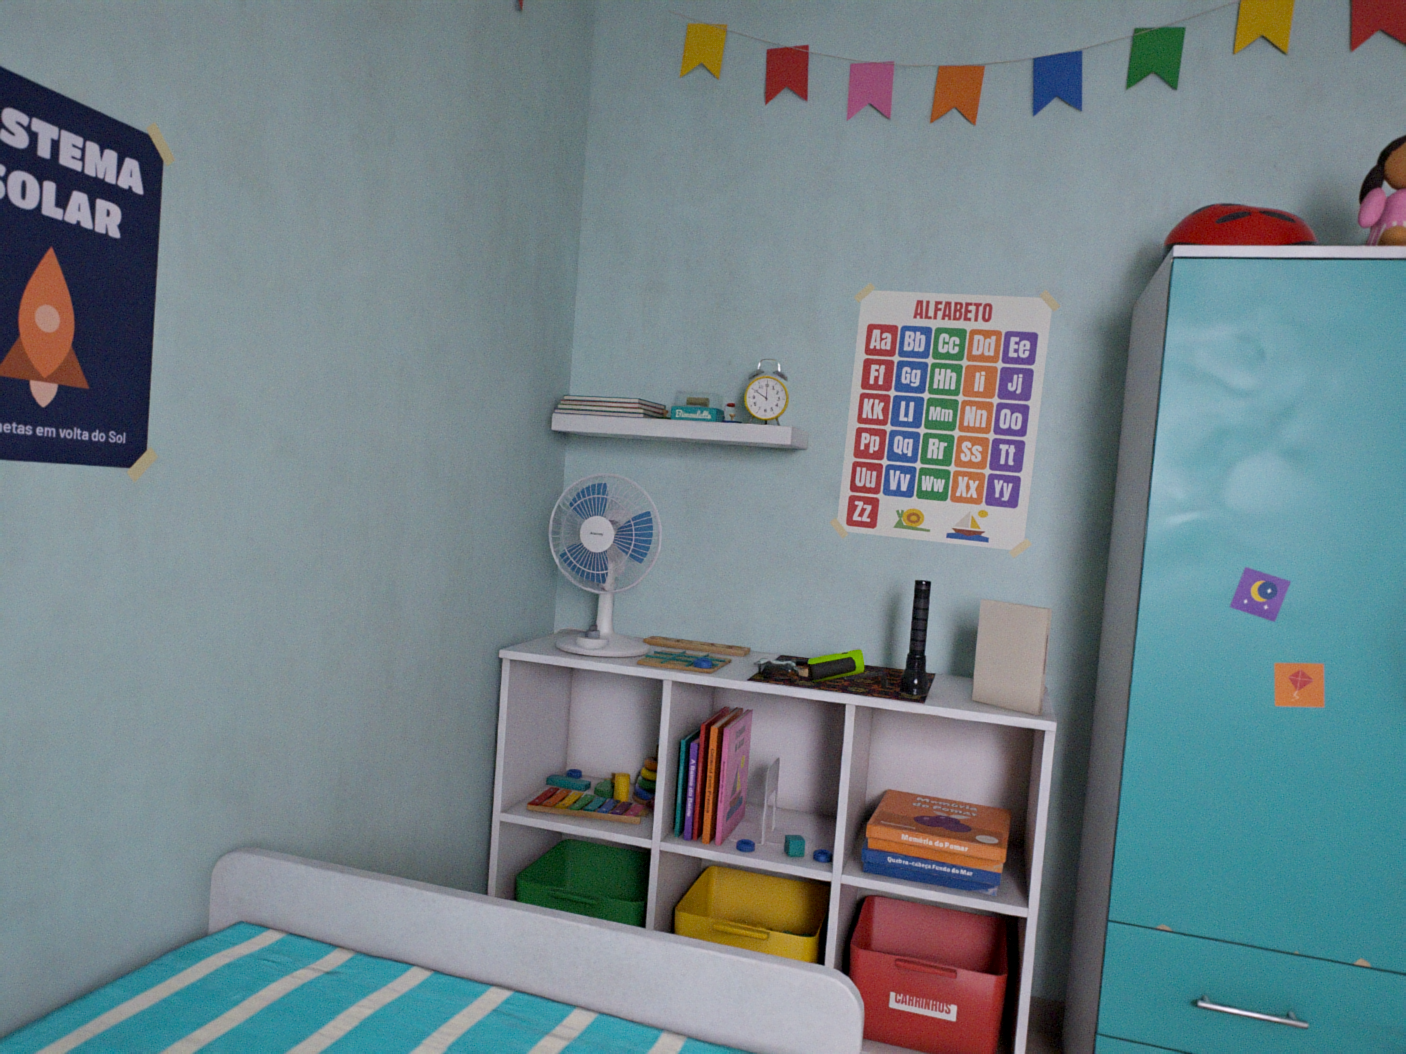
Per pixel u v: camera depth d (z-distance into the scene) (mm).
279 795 1603
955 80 2228
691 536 2452
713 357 2421
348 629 1738
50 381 1156
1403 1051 1589
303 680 1635
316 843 1704
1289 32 2039
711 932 2115
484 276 2077
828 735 2354
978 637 1992
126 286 1243
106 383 1228
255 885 1421
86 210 1181
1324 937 1616
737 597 2424
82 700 1235
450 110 1902
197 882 1447
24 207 1108
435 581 1997
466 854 2220
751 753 2408
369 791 1841
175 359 1327
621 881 2475
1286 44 2042
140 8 1229
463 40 1924
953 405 2265
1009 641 1943
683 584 2462
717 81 2397
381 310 1749
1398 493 1566
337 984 1260
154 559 1323
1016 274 2218
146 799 1345
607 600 2253
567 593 2551
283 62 1470
